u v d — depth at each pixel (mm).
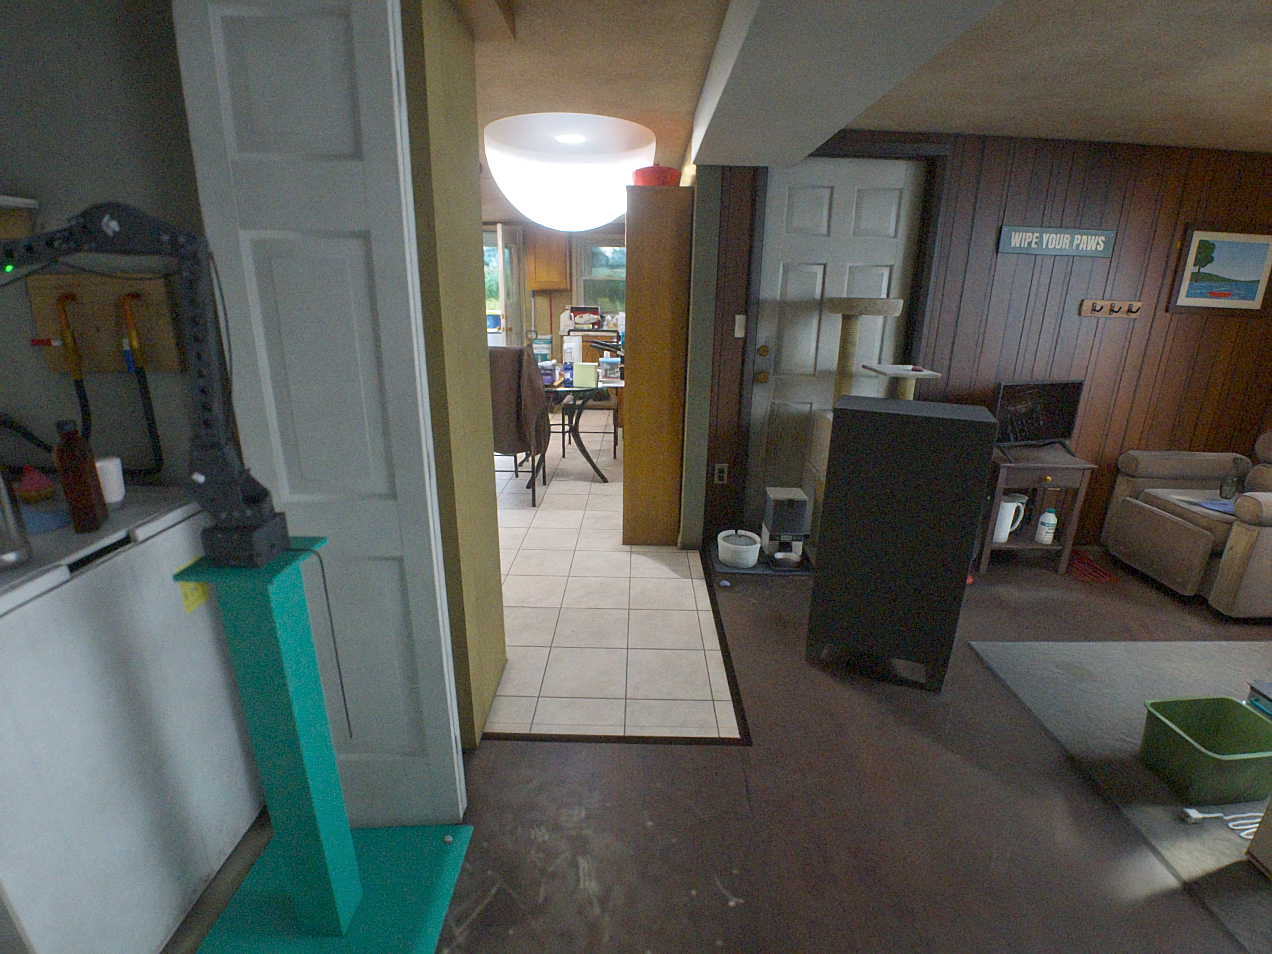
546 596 2748
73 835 977
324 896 1215
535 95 2363
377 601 1333
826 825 1571
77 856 983
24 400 1379
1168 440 3200
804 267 3038
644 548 3277
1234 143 2631
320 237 1100
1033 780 1716
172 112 1191
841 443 2012
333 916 1233
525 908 1342
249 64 1003
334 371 1174
